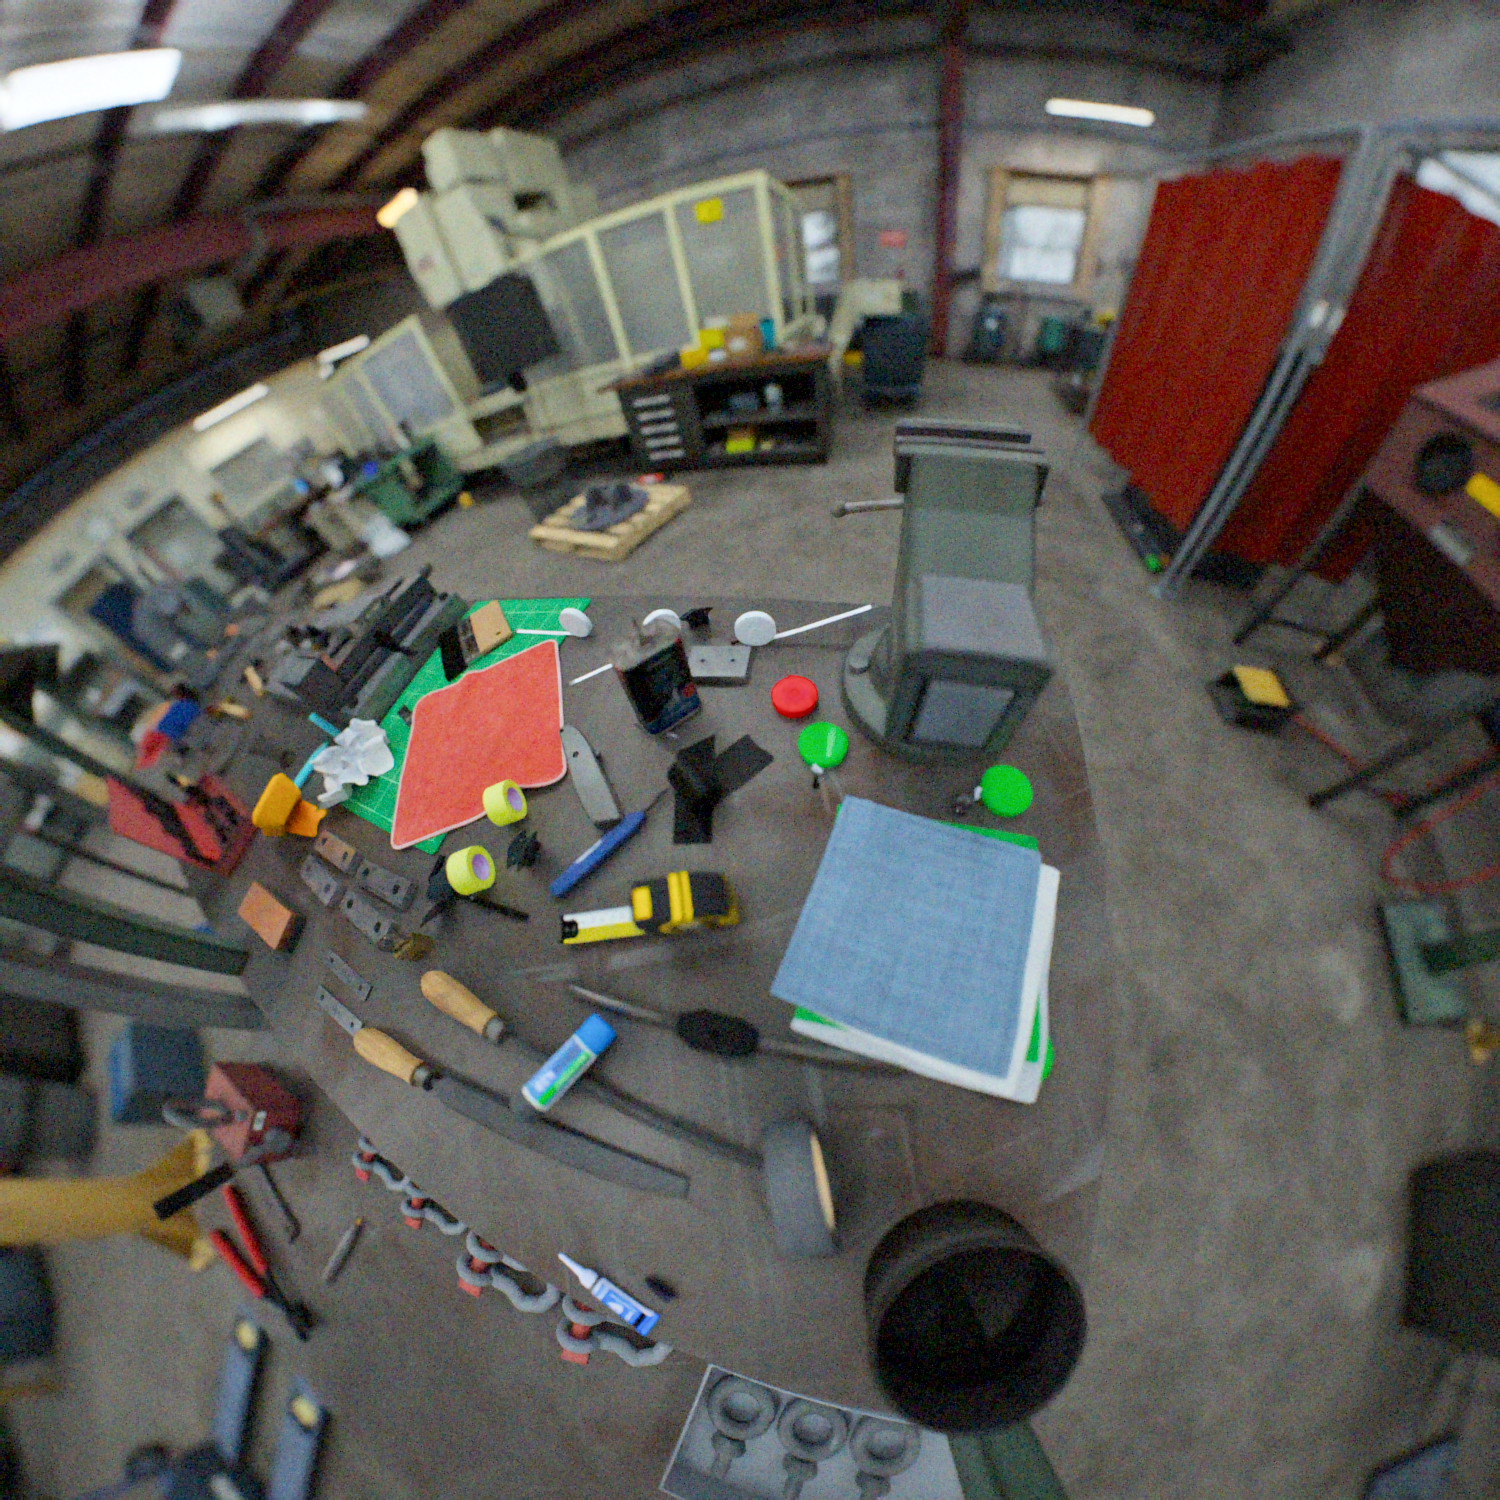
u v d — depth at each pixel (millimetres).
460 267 2597
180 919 1409
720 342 2463
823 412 2467
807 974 288
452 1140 237
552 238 2538
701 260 3198
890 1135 214
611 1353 189
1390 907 574
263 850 458
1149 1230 447
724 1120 238
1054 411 3199
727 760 418
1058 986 246
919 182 3230
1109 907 935
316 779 525
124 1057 656
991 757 368
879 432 3131
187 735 783
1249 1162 441
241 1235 212
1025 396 3547
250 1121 264
